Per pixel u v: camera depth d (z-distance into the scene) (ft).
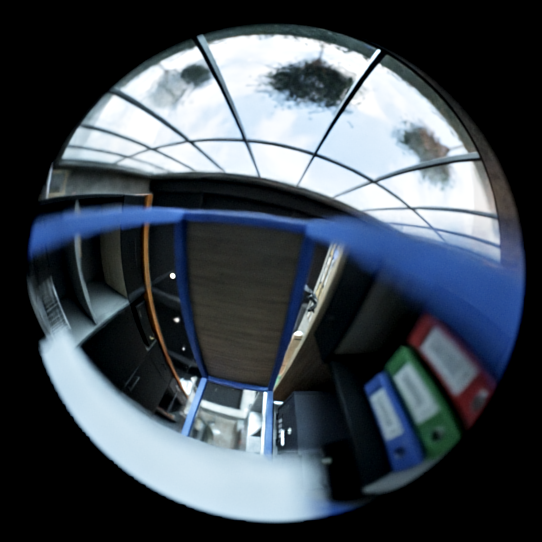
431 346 0.484
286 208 14.093
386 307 1.204
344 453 0.490
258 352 2.023
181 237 1.334
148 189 11.544
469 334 0.474
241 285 1.637
